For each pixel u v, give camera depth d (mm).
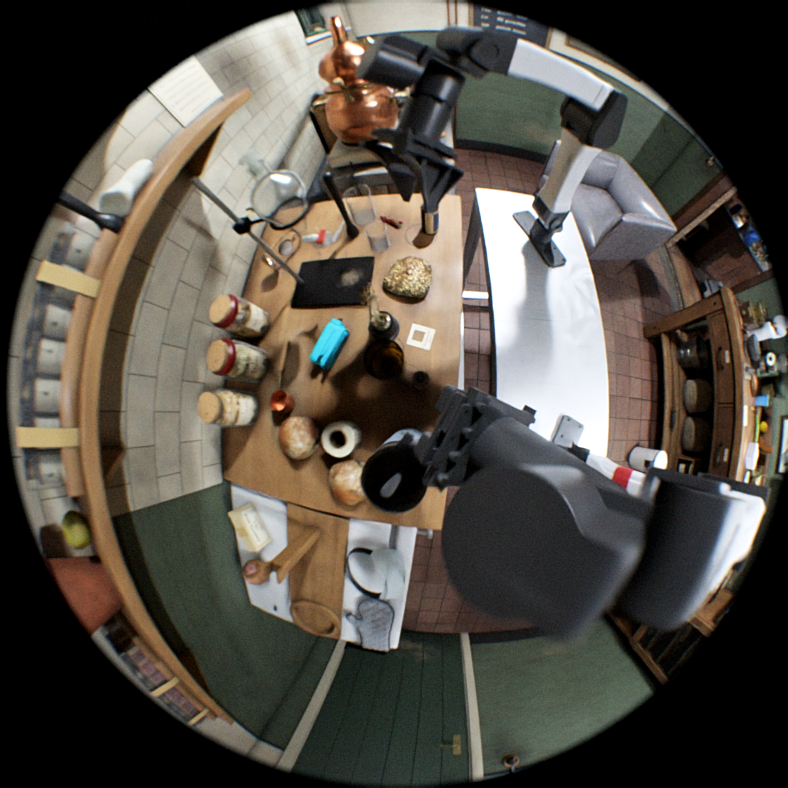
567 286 479
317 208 572
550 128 914
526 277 494
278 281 567
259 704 301
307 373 536
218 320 414
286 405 499
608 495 66
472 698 577
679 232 841
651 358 1173
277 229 283
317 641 1031
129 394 264
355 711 492
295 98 385
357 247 543
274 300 563
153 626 96
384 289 526
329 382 528
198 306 424
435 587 1286
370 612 483
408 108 139
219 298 419
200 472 463
